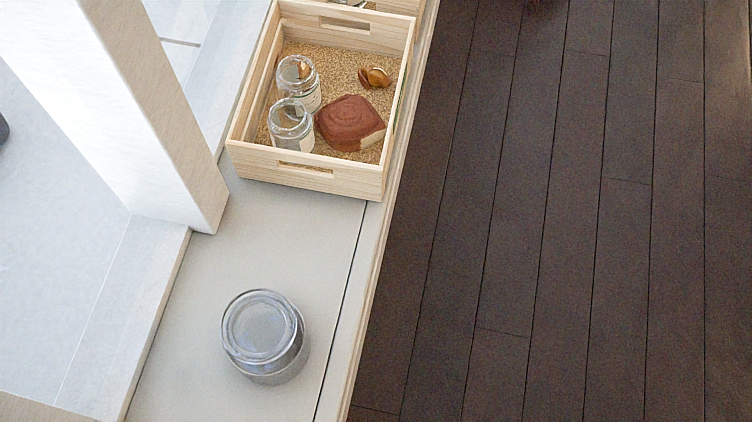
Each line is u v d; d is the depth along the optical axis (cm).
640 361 140.3
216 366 94.2
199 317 97.2
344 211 104.8
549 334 142.6
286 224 103.8
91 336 93.7
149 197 93.5
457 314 144.4
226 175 107.4
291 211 104.8
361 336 130.7
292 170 100.9
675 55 175.4
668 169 160.4
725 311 145.2
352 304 98.3
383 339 141.9
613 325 143.6
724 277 148.6
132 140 77.3
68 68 65.2
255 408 91.7
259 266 100.7
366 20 109.1
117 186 92.3
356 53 116.3
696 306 145.6
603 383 138.3
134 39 65.3
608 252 151.0
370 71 110.4
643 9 182.1
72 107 72.8
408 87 115.2
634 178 159.3
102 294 96.3
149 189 90.7
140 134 75.4
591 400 136.7
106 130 76.4
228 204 105.2
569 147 162.9
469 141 163.4
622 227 153.7
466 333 142.6
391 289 146.7
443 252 150.6
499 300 145.8
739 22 180.4
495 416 135.2
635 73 172.7
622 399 136.9
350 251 101.9
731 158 161.9
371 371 138.9
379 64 115.3
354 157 107.3
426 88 170.1
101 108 71.5
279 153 96.2
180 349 95.2
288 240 102.6
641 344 141.9
